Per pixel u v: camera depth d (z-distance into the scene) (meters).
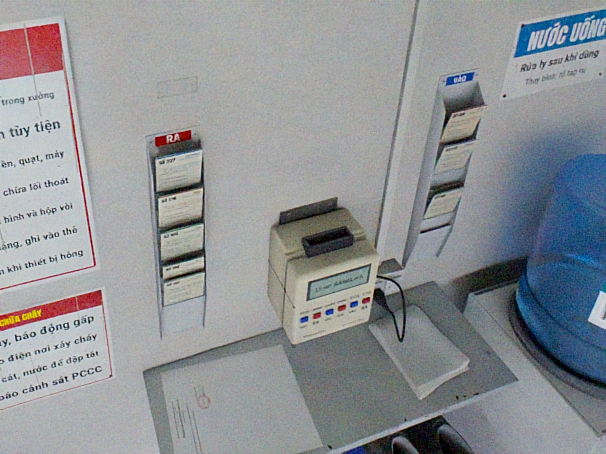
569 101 1.203
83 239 0.961
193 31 0.855
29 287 0.978
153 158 0.933
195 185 0.955
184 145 0.941
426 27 0.992
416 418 1.054
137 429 1.250
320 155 1.050
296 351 1.189
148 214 0.987
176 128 0.925
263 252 1.120
